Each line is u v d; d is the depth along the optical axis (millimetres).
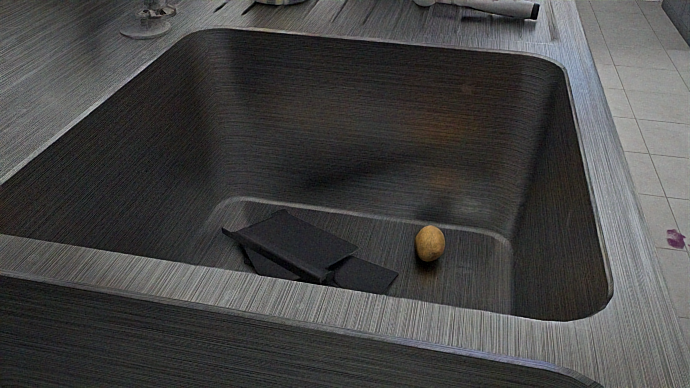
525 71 779
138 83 707
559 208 621
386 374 391
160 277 416
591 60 743
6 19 647
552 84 756
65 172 593
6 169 526
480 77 796
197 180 890
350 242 894
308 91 860
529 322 386
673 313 392
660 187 2145
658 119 2575
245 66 860
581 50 771
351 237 904
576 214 545
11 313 441
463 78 802
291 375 411
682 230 1941
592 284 459
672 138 2440
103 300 411
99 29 812
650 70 3010
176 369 434
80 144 612
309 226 879
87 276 416
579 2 3912
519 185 850
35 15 690
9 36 655
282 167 937
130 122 698
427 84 817
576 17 877
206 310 395
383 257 867
